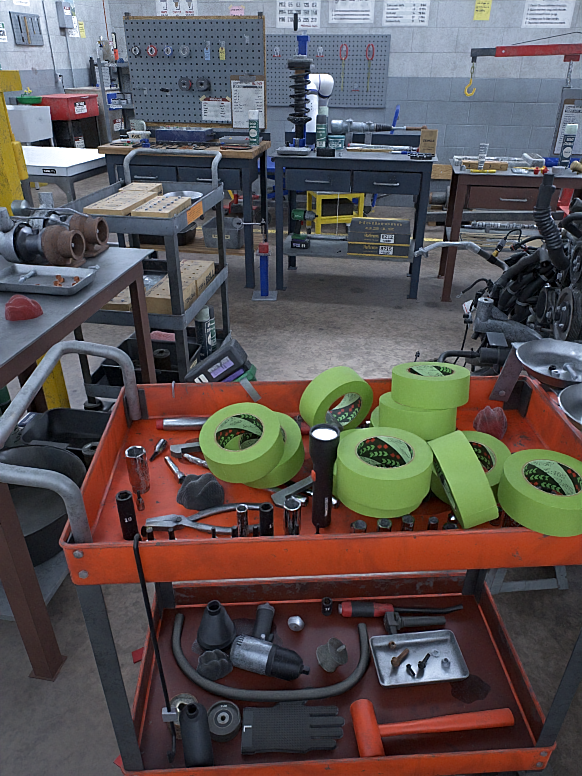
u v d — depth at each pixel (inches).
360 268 168.60
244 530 32.71
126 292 87.54
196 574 30.71
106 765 49.81
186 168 140.06
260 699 46.87
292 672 47.99
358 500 29.78
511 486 30.43
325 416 39.69
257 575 31.02
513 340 82.16
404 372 38.02
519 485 30.36
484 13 202.16
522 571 69.00
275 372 112.40
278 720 45.84
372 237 142.76
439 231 205.48
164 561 30.10
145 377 76.04
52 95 294.37
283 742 44.37
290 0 210.10
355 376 39.77
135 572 30.38
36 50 290.66
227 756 43.85
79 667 57.80
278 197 140.37
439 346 123.03
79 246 61.81
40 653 54.71
